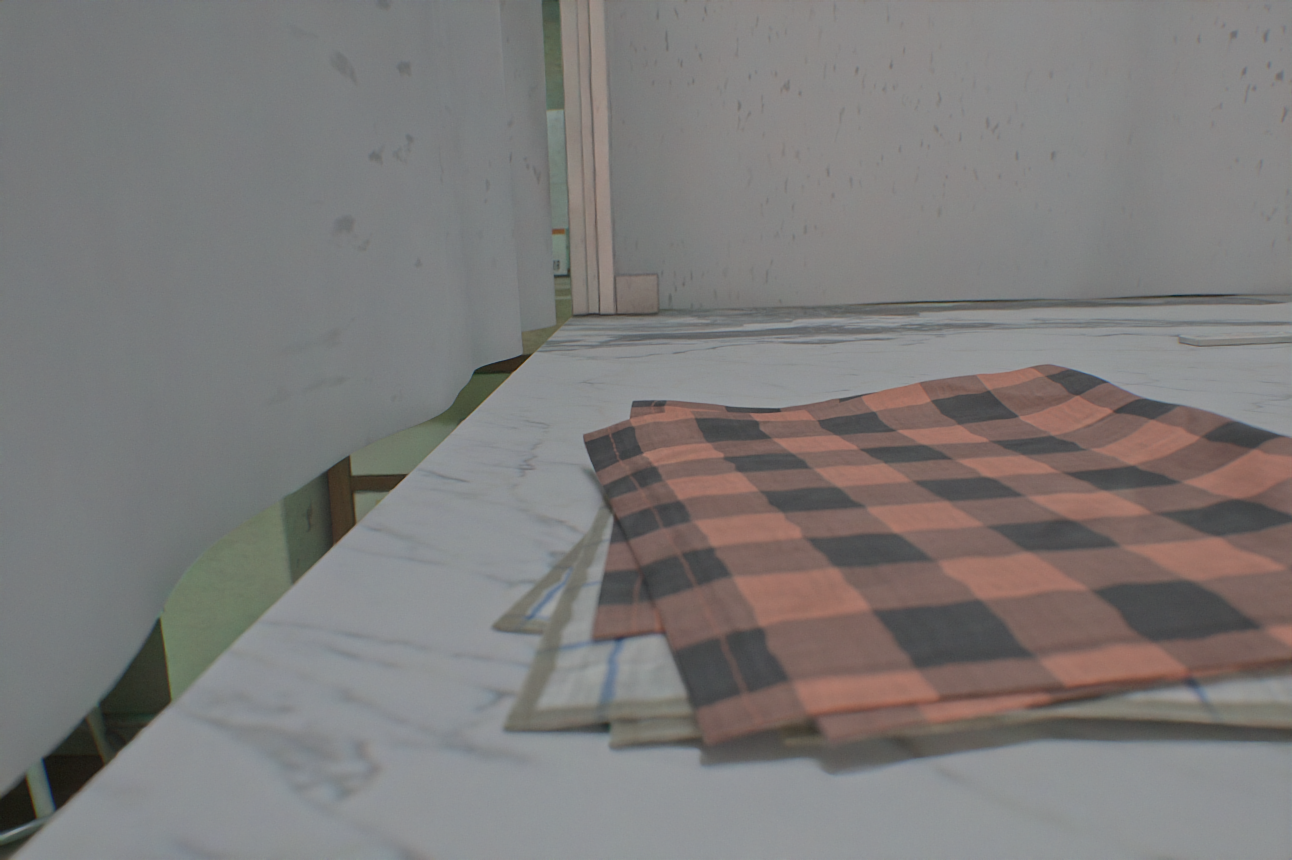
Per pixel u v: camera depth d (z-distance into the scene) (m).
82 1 0.221
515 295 0.679
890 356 0.630
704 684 0.178
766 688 0.172
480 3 0.617
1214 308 0.868
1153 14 0.954
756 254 0.990
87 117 0.218
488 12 0.628
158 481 0.248
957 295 1.016
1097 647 0.180
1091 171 0.969
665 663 0.191
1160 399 0.465
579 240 0.946
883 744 0.170
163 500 0.251
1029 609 0.193
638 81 0.977
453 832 0.148
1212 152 0.986
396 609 0.236
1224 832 0.143
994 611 0.193
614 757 0.168
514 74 0.796
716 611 0.200
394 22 0.424
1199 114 0.980
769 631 0.190
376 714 0.185
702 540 0.239
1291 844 0.139
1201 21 0.962
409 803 0.156
